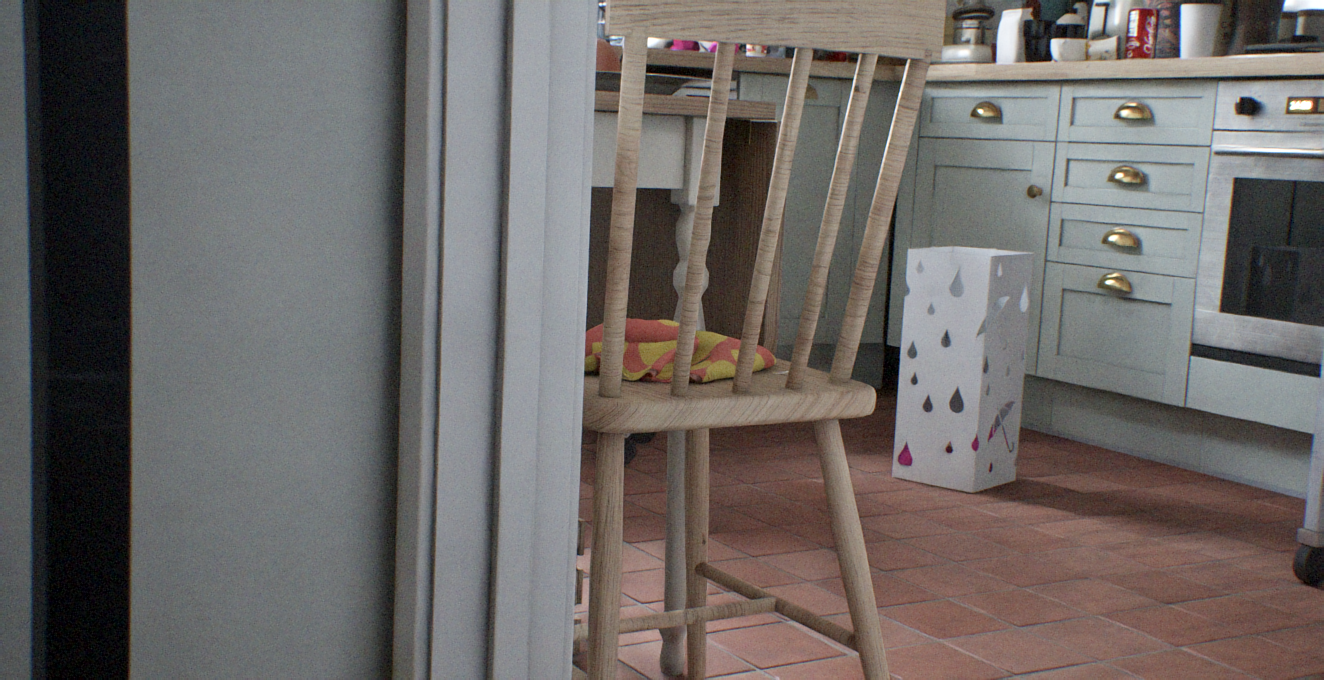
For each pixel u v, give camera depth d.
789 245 4.198
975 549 2.780
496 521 1.272
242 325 1.197
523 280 1.248
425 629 1.269
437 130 1.210
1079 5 4.485
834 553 2.703
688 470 1.918
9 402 1.122
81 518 0.888
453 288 1.230
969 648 2.235
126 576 0.905
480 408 1.258
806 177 4.193
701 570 1.945
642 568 2.556
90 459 0.885
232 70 1.166
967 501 3.149
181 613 1.207
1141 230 3.597
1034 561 2.720
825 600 2.426
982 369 3.182
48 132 0.849
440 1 1.197
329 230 1.221
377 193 1.237
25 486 1.136
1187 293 3.485
